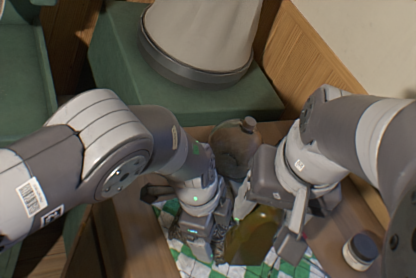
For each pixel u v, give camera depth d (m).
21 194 0.403
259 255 0.660
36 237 1.720
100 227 1.073
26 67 1.235
